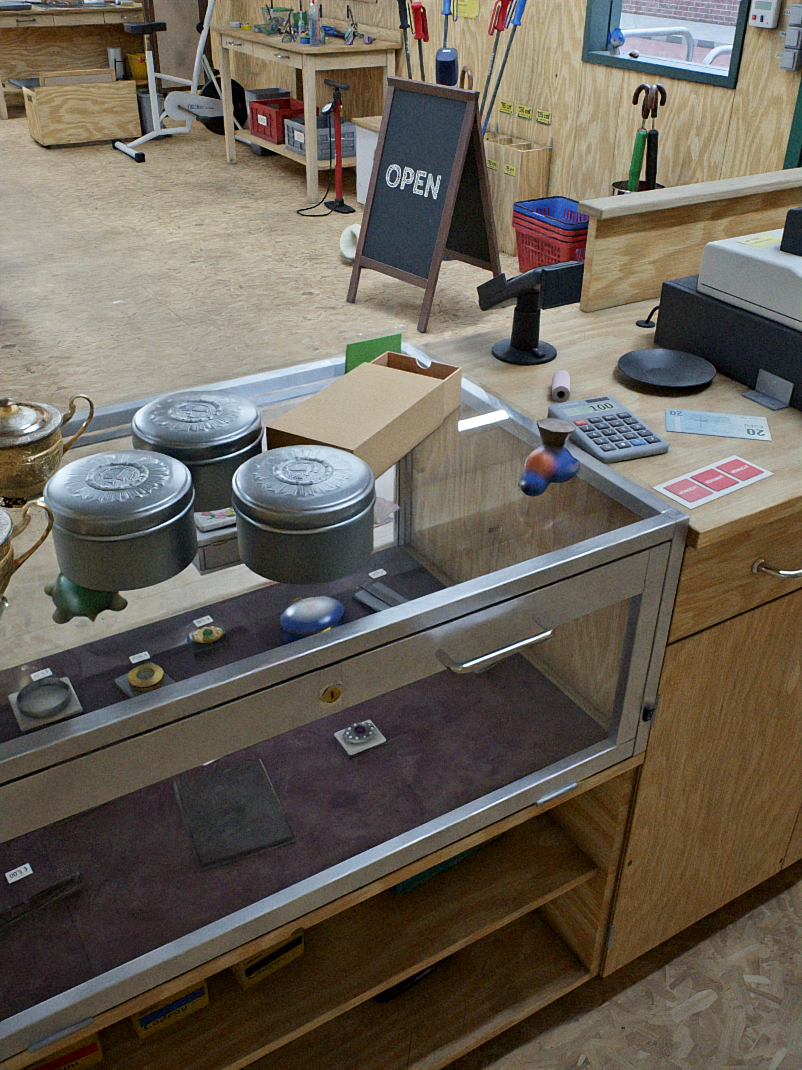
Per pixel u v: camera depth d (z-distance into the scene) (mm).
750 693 1376
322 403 1189
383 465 1163
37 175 6378
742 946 1699
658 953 1685
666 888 1523
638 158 4096
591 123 4575
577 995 1618
